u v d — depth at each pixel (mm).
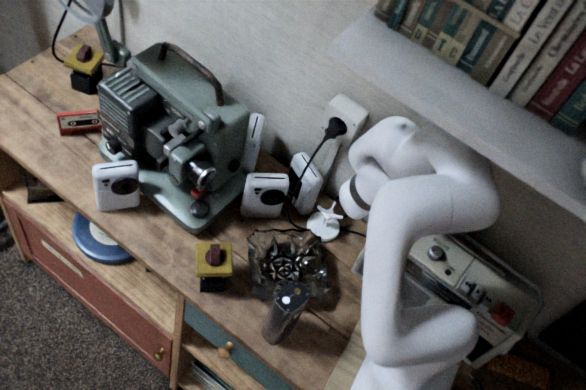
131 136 1073
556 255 1001
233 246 1156
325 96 1102
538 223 982
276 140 1279
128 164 1071
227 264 1041
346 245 1205
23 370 1635
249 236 1175
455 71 722
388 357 794
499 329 982
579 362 1113
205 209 1120
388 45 726
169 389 1679
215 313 1072
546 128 695
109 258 1411
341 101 1059
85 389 1638
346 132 1070
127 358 1706
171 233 1146
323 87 1090
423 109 687
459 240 1023
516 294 1004
